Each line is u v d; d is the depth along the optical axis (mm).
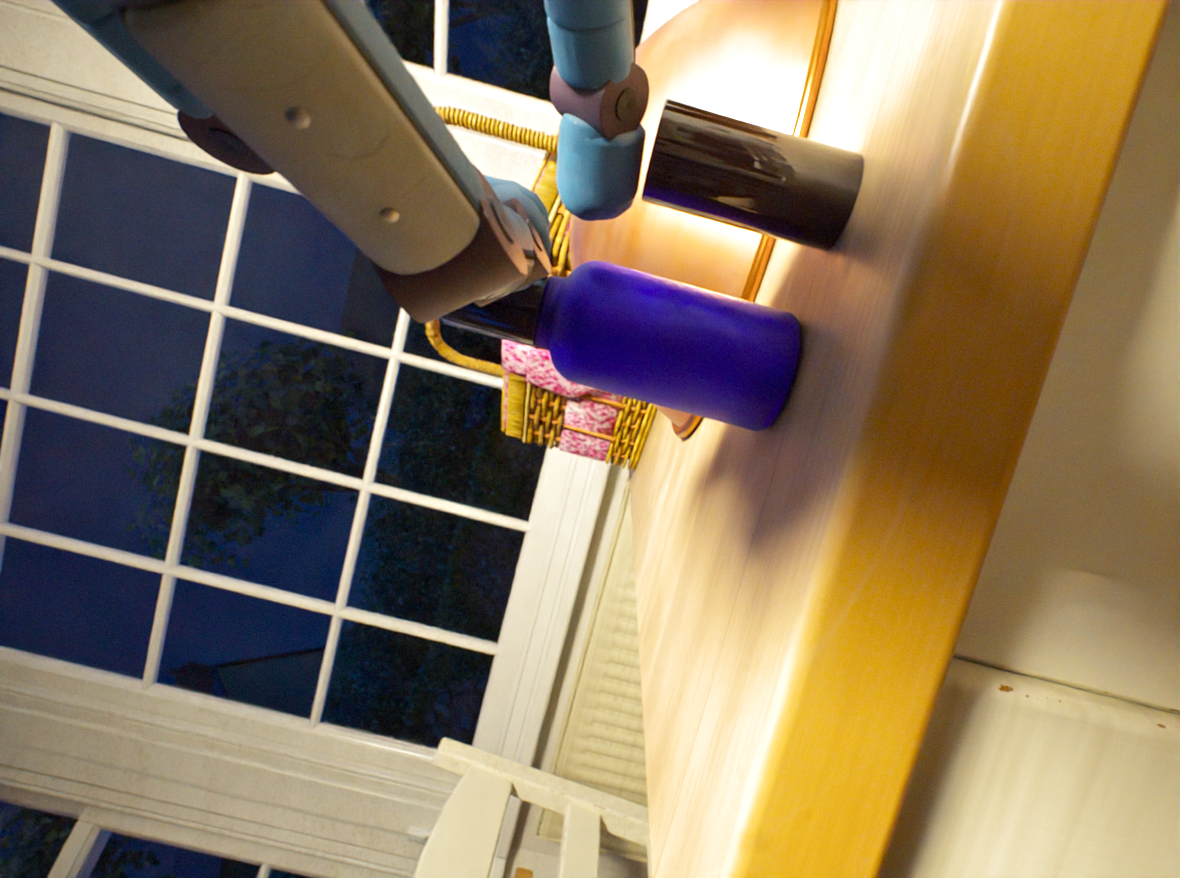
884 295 116
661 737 206
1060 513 137
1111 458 136
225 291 1377
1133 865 139
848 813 119
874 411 111
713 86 242
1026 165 106
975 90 105
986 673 138
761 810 119
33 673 1453
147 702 1465
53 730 1411
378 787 1454
